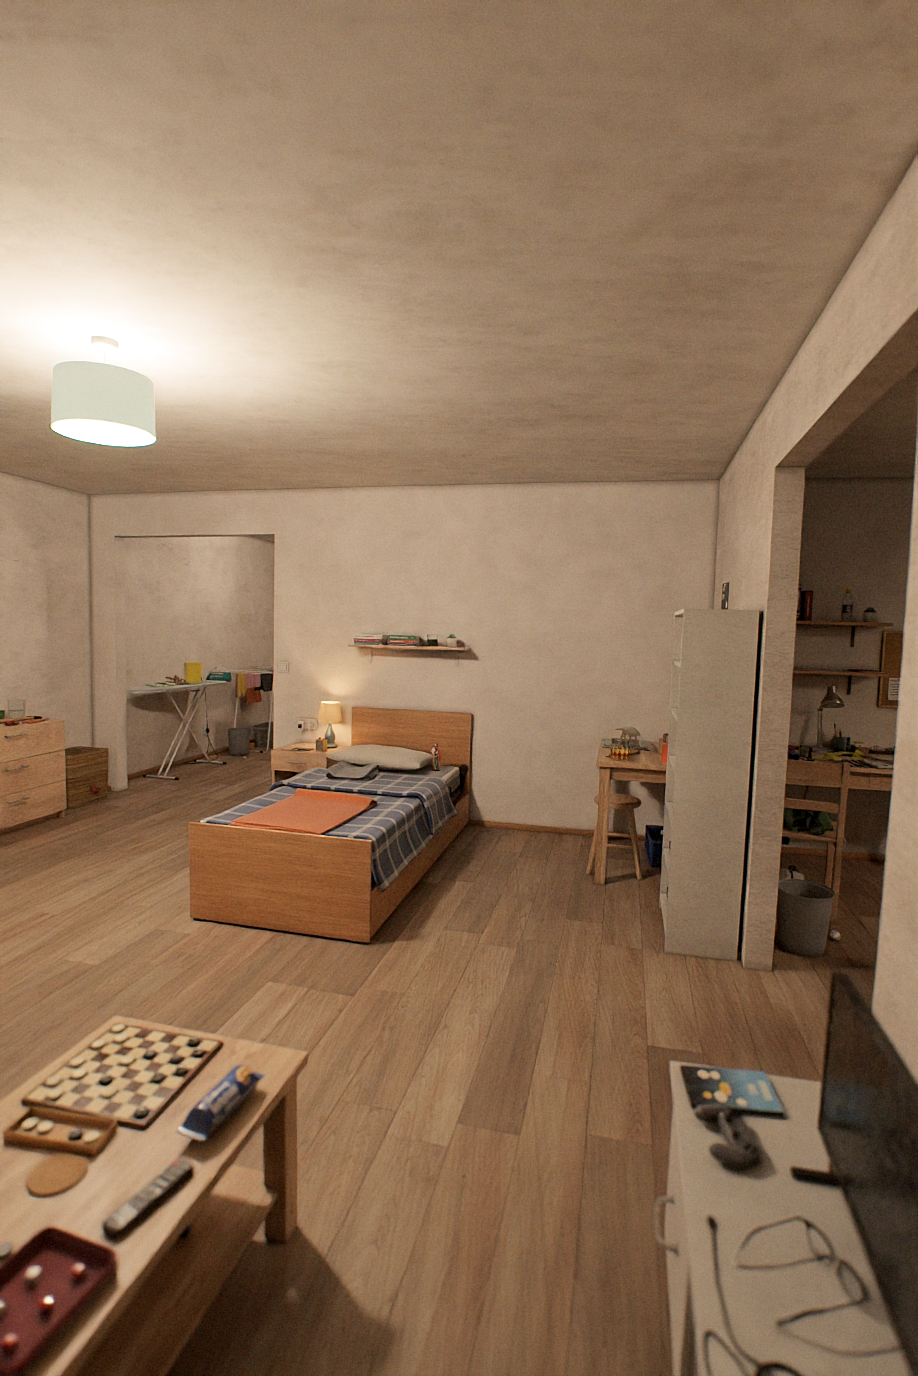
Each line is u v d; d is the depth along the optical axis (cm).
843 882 414.1
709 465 424.5
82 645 576.2
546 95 133.4
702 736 306.2
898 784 145.2
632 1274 154.1
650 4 112.3
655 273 200.1
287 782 421.3
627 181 159.0
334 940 320.9
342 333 247.9
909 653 142.6
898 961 140.1
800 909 313.9
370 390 307.6
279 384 302.3
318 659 538.9
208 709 759.7
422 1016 259.2
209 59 126.0
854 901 384.0
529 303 221.4
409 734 522.3
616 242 184.7
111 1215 112.9
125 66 127.7
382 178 160.5
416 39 120.9
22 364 282.4
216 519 550.2
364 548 523.6
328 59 125.8
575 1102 212.9
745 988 285.5
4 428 378.4
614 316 228.6
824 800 462.4
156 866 411.0
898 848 143.4
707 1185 121.7
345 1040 242.4
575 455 411.0
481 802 517.3
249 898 329.3
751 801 305.1
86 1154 127.9
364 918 316.3
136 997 265.5
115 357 274.0
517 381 291.7
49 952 298.9
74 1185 120.6
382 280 208.9
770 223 173.1
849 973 299.7
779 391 281.6
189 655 721.8
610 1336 139.6
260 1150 189.1
